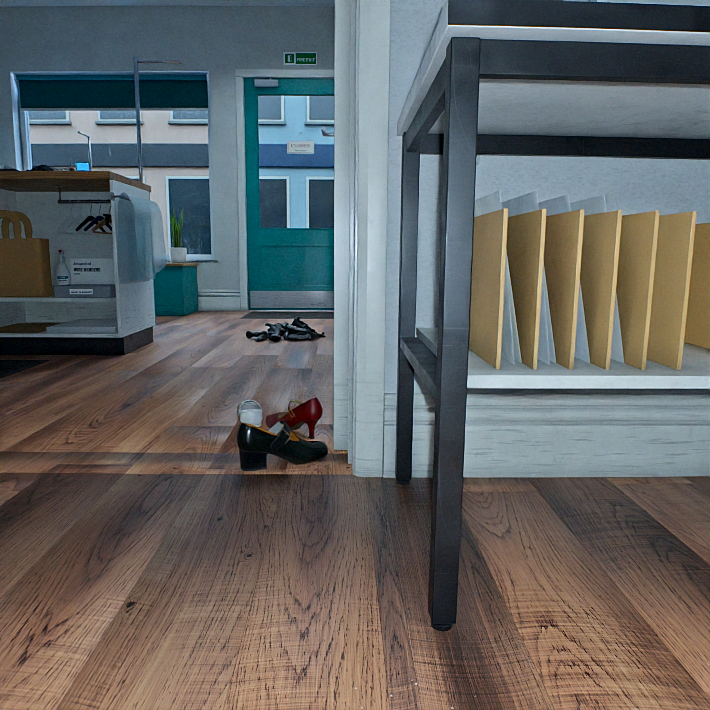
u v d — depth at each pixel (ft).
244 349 10.482
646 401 4.394
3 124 16.828
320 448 4.836
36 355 9.708
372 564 3.182
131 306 10.020
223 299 17.745
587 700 2.189
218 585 2.963
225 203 17.316
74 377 7.981
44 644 2.483
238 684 2.269
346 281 4.753
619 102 3.061
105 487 4.203
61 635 2.546
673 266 2.675
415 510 3.868
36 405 6.475
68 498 4.002
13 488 4.159
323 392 7.214
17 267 9.559
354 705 2.166
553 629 2.620
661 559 3.234
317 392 7.212
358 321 4.263
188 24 16.439
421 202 4.159
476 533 3.547
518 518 3.754
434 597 2.572
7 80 16.620
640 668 2.361
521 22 2.074
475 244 3.045
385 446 4.404
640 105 3.112
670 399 4.404
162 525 3.620
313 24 16.489
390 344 4.333
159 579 3.010
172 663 2.382
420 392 4.399
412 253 4.010
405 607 2.788
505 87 2.827
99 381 7.741
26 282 9.606
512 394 4.393
